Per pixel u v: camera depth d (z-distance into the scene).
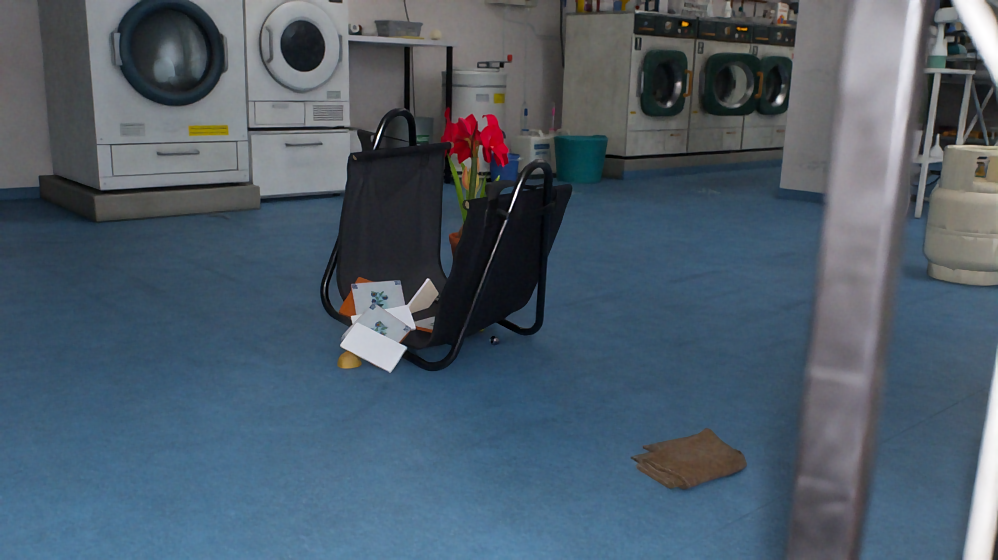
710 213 4.776
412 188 2.433
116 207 3.993
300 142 4.730
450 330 2.153
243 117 4.353
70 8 3.946
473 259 2.070
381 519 1.419
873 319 0.392
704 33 6.480
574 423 1.834
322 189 4.874
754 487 1.571
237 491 1.499
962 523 1.466
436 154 2.484
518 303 2.368
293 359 2.184
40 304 2.609
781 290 3.060
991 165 3.334
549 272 3.231
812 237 4.127
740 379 2.135
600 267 3.342
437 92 6.162
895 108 0.372
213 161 4.292
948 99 9.169
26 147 4.515
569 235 3.993
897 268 0.403
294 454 1.648
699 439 1.678
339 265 2.269
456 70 5.722
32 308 2.565
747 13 8.399
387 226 2.383
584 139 5.847
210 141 4.265
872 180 0.382
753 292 3.019
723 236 4.084
